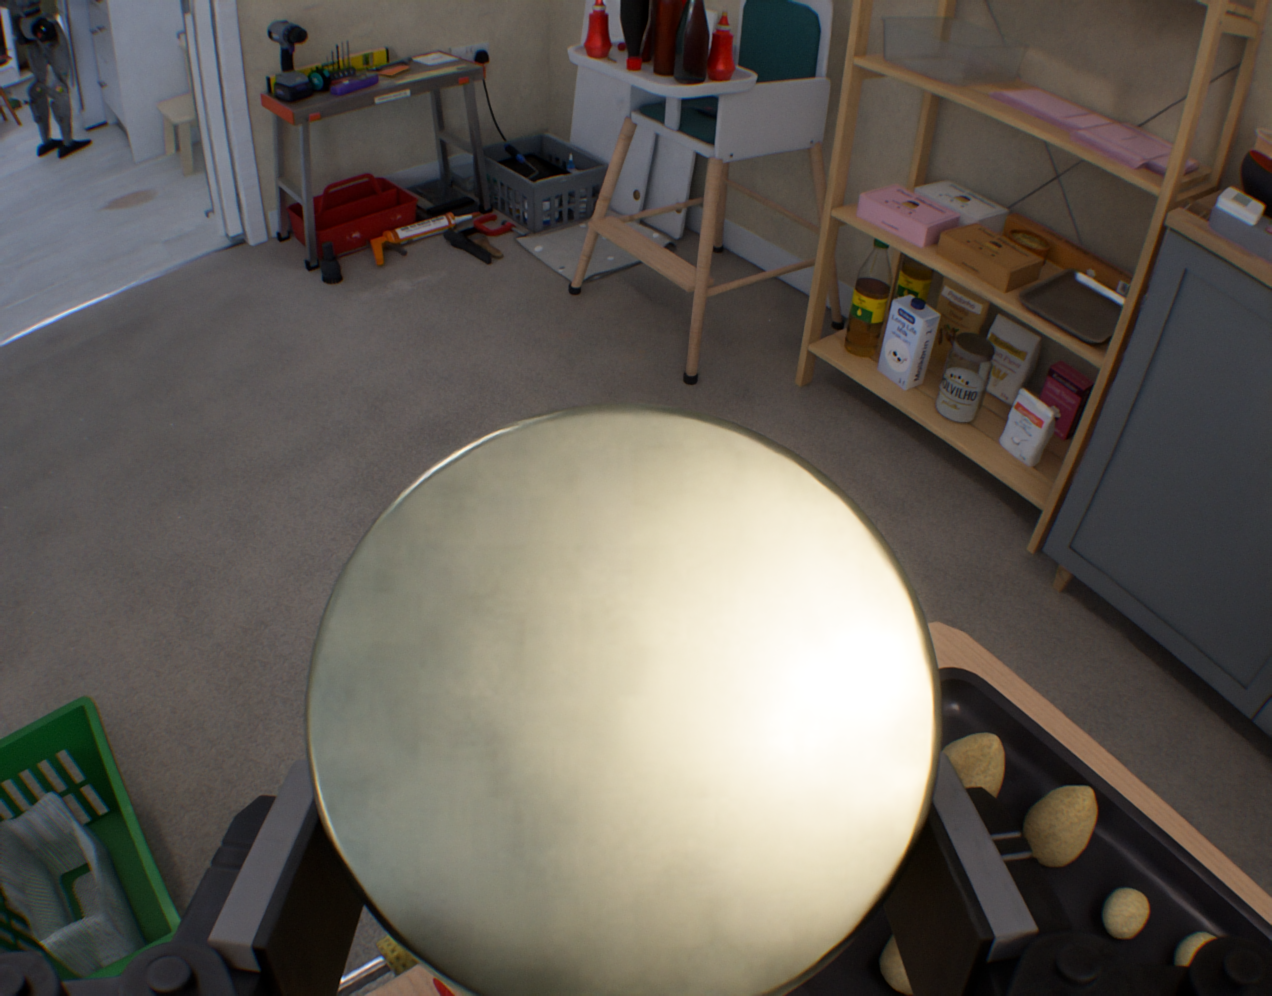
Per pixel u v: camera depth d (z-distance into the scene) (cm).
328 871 10.0
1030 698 52.9
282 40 204.2
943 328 193.0
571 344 216.1
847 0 182.7
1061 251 164.2
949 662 55.0
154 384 201.3
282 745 132.1
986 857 9.0
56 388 200.4
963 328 188.9
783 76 191.9
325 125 248.5
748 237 248.1
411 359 209.7
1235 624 125.6
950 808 9.9
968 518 177.1
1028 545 170.1
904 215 164.8
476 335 218.0
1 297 239.4
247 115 228.1
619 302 231.9
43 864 110.3
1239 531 119.6
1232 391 112.1
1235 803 126.7
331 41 231.5
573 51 177.9
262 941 7.8
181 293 234.9
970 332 188.4
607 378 206.2
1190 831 45.3
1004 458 172.9
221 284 238.1
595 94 260.6
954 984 8.4
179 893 111.6
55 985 6.5
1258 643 122.6
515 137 297.0
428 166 281.4
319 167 256.4
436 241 256.3
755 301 235.8
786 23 183.0
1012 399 185.5
